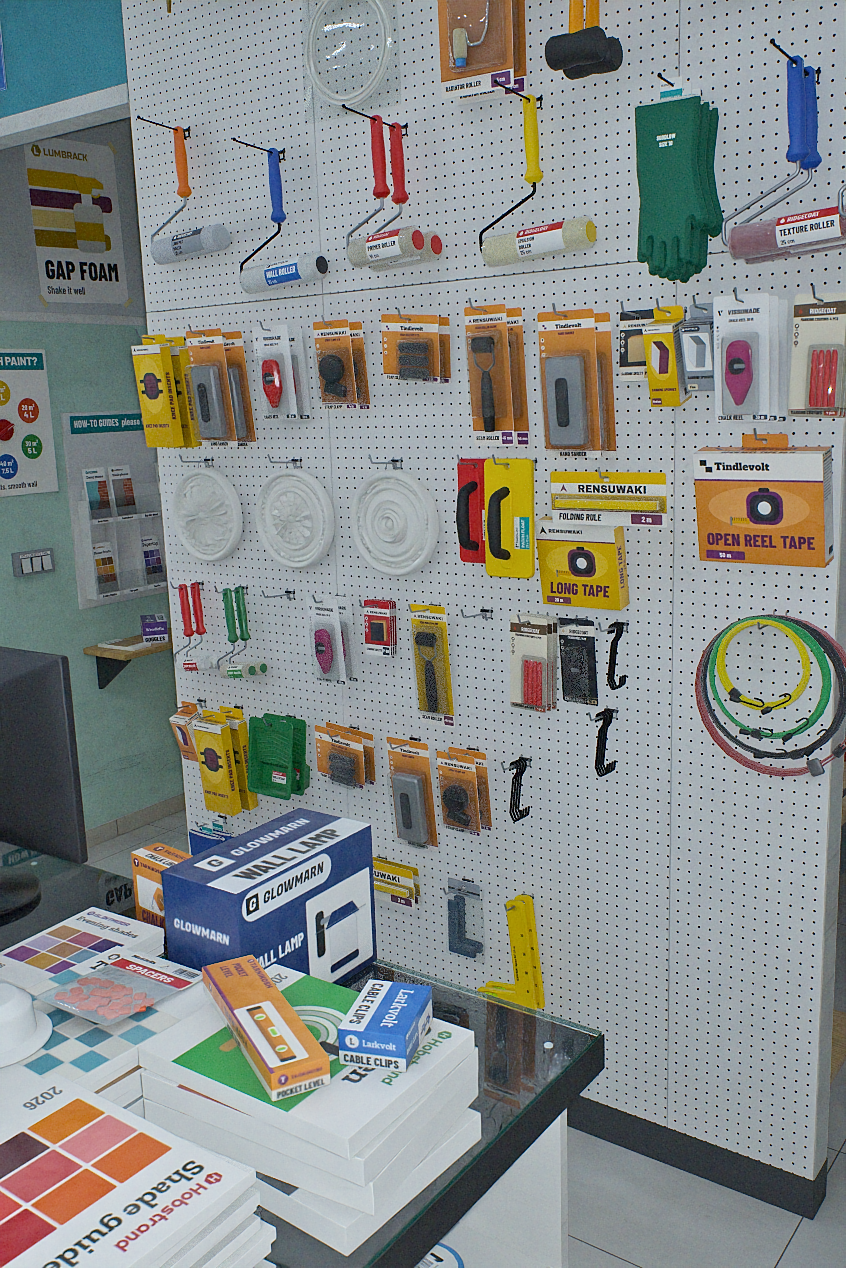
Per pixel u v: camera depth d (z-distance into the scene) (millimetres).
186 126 2992
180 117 2999
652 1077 2687
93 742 4759
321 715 3098
